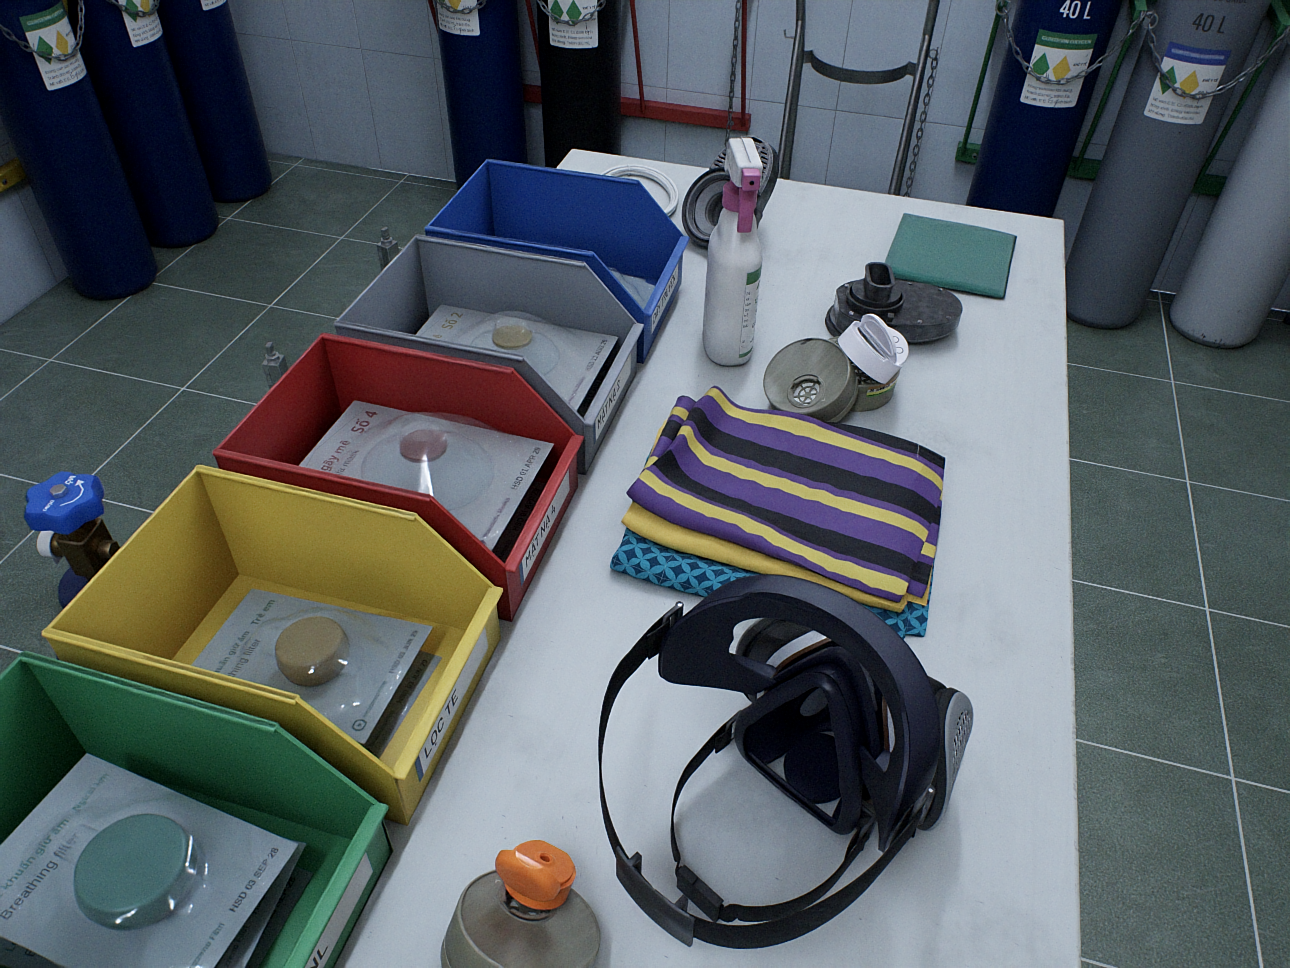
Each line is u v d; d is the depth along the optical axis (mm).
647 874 661
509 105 2878
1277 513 2218
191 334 2674
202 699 645
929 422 1012
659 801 700
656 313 1093
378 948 624
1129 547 2136
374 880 649
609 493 930
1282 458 2355
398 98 3207
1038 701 765
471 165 2975
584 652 794
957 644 805
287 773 631
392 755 720
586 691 767
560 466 859
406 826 684
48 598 1996
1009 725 749
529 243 1019
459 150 2966
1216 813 1682
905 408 1029
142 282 2804
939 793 625
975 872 665
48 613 1967
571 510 912
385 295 988
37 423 2394
